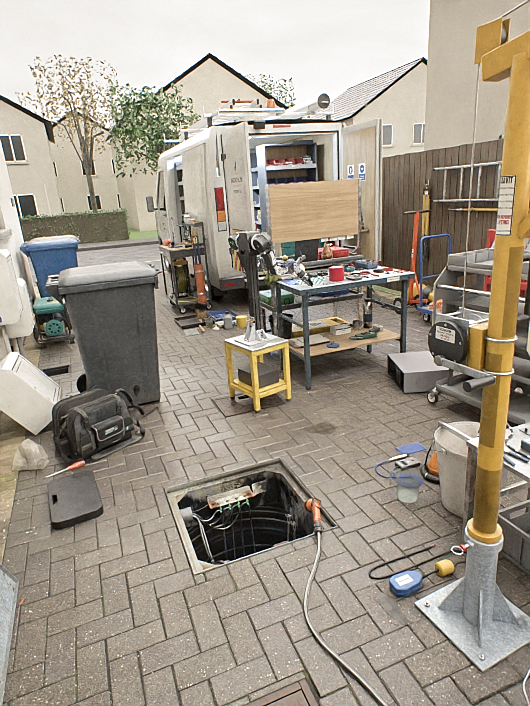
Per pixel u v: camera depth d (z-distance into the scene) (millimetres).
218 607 1842
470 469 1918
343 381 3863
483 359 1427
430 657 1595
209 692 1535
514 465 1714
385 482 2527
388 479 2551
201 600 1879
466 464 2092
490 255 3042
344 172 6234
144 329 3478
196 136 6302
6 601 1895
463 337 1432
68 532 2325
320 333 4224
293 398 3620
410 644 1643
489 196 4961
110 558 2138
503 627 1667
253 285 3352
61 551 2203
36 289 9279
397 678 1536
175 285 6304
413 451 2790
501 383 1401
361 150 5805
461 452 2393
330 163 6697
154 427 3328
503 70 1202
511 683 1501
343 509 2341
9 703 1556
